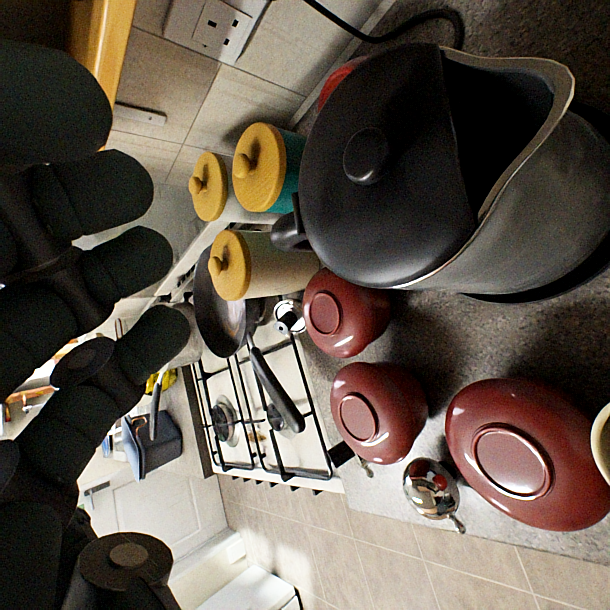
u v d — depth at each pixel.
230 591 2.325
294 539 2.199
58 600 0.065
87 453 0.075
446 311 0.361
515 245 0.163
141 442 0.982
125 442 1.118
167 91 0.413
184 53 0.374
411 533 1.485
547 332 0.292
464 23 0.323
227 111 0.471
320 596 2.033
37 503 0.062
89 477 2.357
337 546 1.875
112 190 0.065
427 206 0.141
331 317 0.372
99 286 0.079
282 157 0.349
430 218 0.140
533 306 0.299
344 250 0.179
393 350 0.418
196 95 0.431
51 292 0.072
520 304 0.288
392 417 0.325
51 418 0.072
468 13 0.320
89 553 0.070
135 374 0.087
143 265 0.084
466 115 0.264
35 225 0.059
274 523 2.377
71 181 0.061
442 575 1.384
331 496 1.880
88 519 0.090
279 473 0.678
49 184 0.059
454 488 0.332
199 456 0.961
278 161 0.348
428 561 1.430
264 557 2.528
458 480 0.367
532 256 0.184
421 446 0.399
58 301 0.072
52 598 0.055
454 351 0.358
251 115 0.492
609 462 0.184
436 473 0.337
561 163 0.153
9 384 0.064
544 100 0.124
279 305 0.534
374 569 1.674
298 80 0.456
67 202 0.061
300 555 2.161
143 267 0.085
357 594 1.783
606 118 0.237
